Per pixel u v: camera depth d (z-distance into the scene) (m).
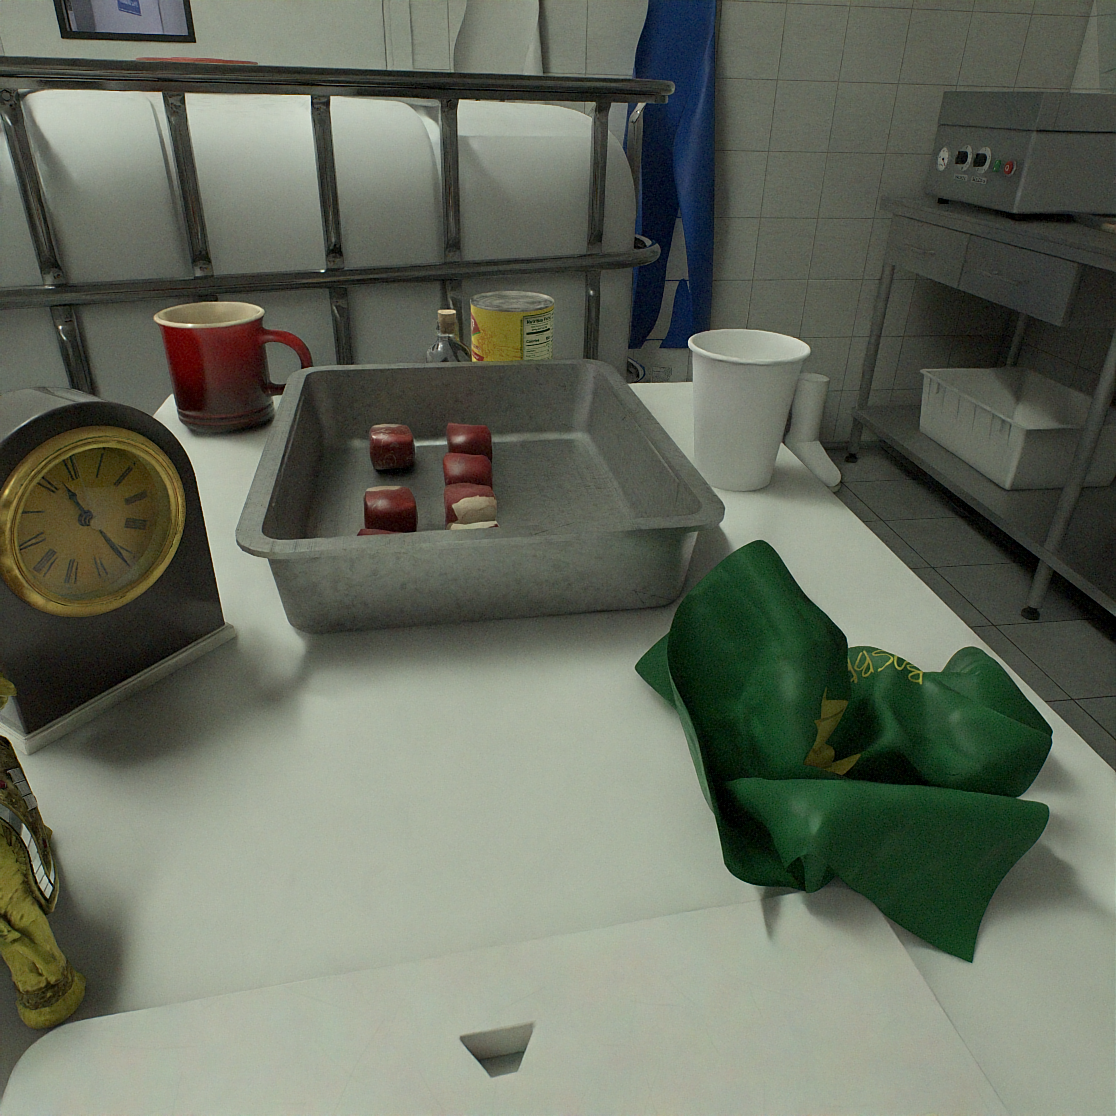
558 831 0.349
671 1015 0.264
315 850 0.337
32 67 0.861
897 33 2.598
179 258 1.026
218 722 0.403
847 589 0.527
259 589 0.510
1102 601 1.918
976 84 2.702
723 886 0.326
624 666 0.450
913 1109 0.242
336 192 1.052
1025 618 2.186
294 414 0.594
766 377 0.602
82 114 0.972
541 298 0.786
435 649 0.460
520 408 0.730
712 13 2.475
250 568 0.532
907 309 3.025
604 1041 0.257
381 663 0.447
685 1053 0.254
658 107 2.589
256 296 1.085
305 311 1.118
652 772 0.380
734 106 2.627
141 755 0.382
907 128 2.734
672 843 0.345
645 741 0.399
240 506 0.610
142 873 0.325
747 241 2.828
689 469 0.523
